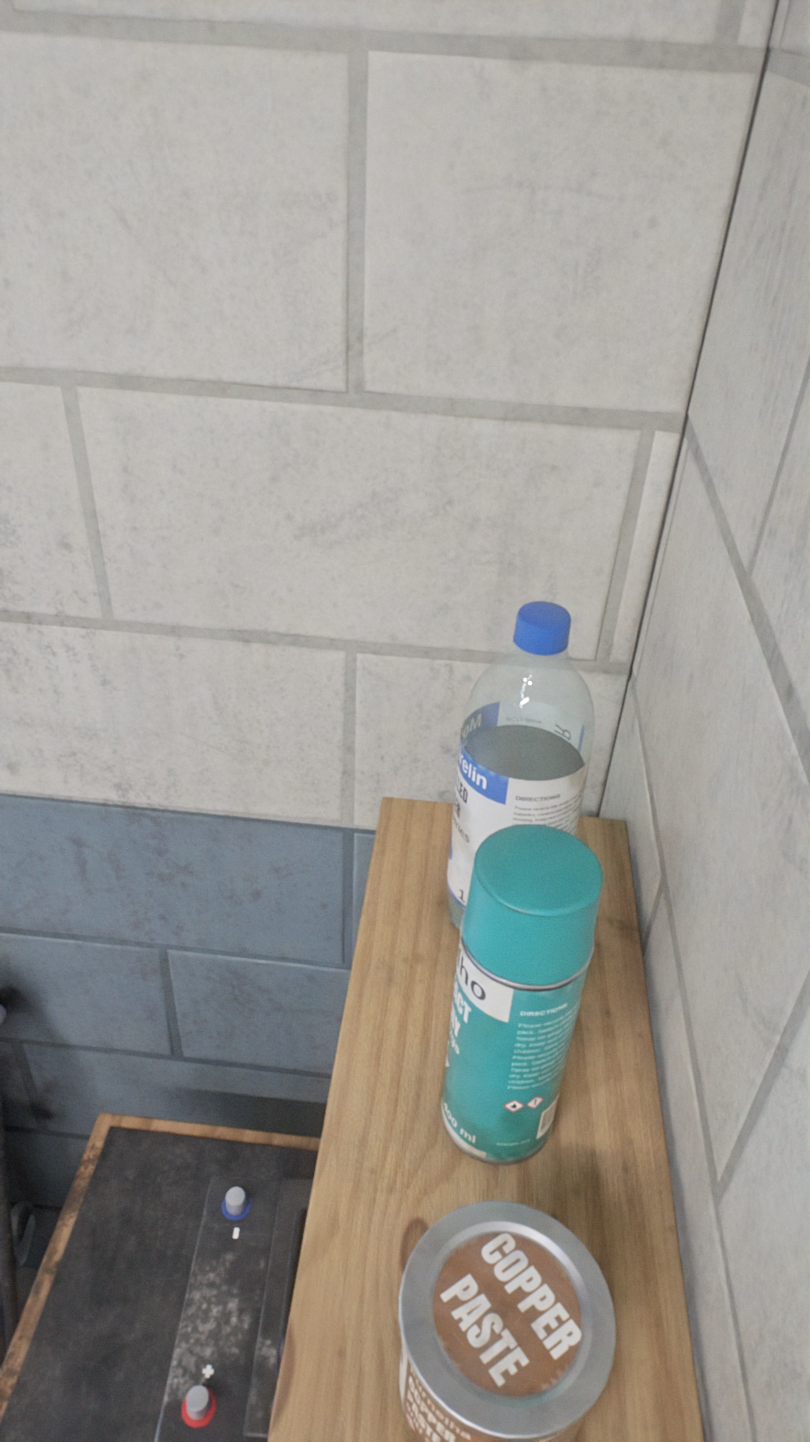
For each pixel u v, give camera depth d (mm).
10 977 1239
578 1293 430
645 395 730
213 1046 1281
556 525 798
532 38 612
